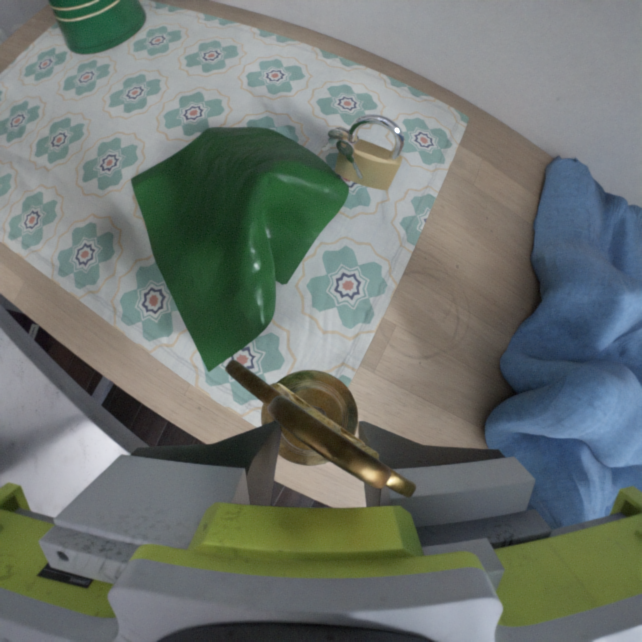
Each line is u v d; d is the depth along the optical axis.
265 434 0.110
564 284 0.218
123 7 0.242
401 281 0.252
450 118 0.289
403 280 0.252
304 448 0.129
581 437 0.176
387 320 0.246
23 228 0.225
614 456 0.169
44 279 0.221
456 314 0.253
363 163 0.232
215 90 0.267
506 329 0.256
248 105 0.266
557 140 0.281
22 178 0.232
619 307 0.189
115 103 0.255
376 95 0.283
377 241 0.255
